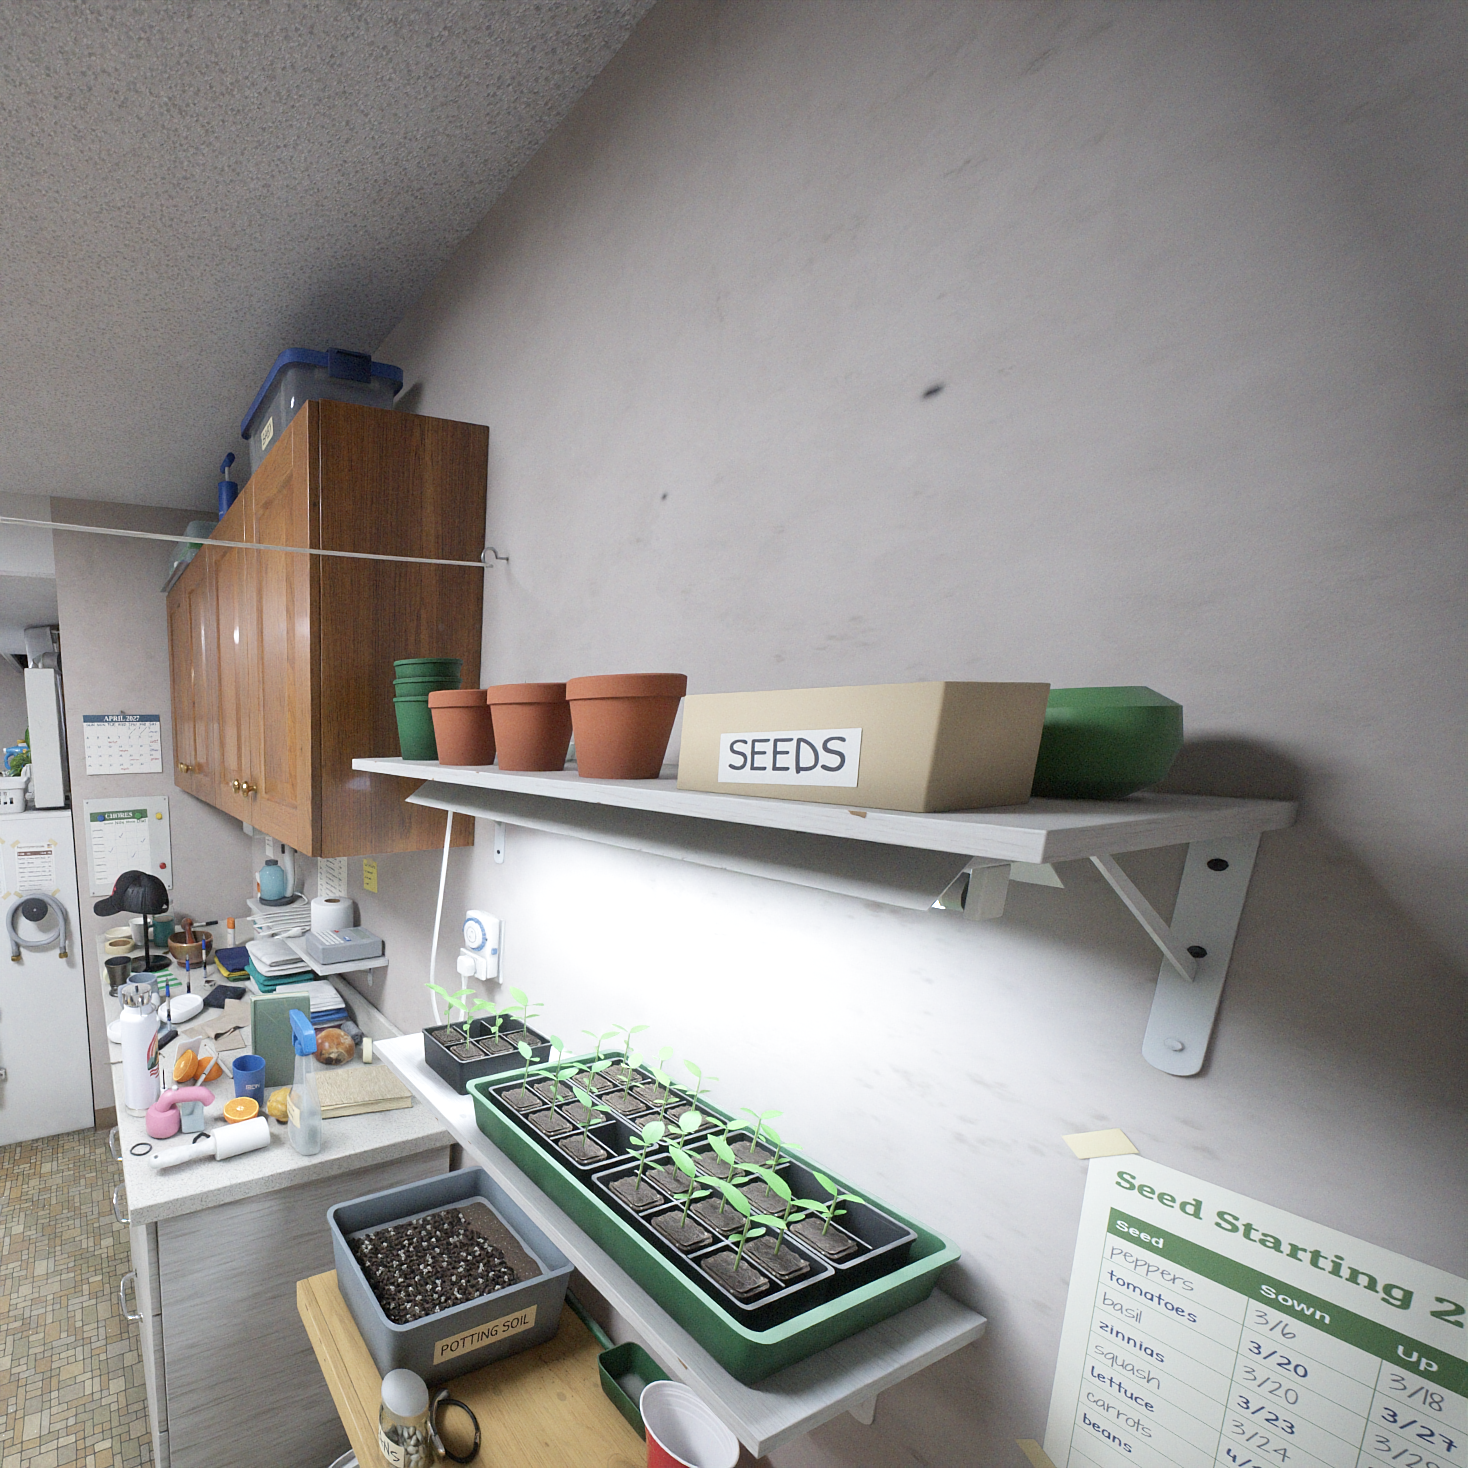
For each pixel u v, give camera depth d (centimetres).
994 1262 51.7
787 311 61.3
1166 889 42.2
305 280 115.5
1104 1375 46.3
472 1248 99.6
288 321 127.1
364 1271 95.6
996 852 30.3
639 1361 86.9
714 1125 70.7
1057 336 45.1
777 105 60.9
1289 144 36.3
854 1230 58.1
